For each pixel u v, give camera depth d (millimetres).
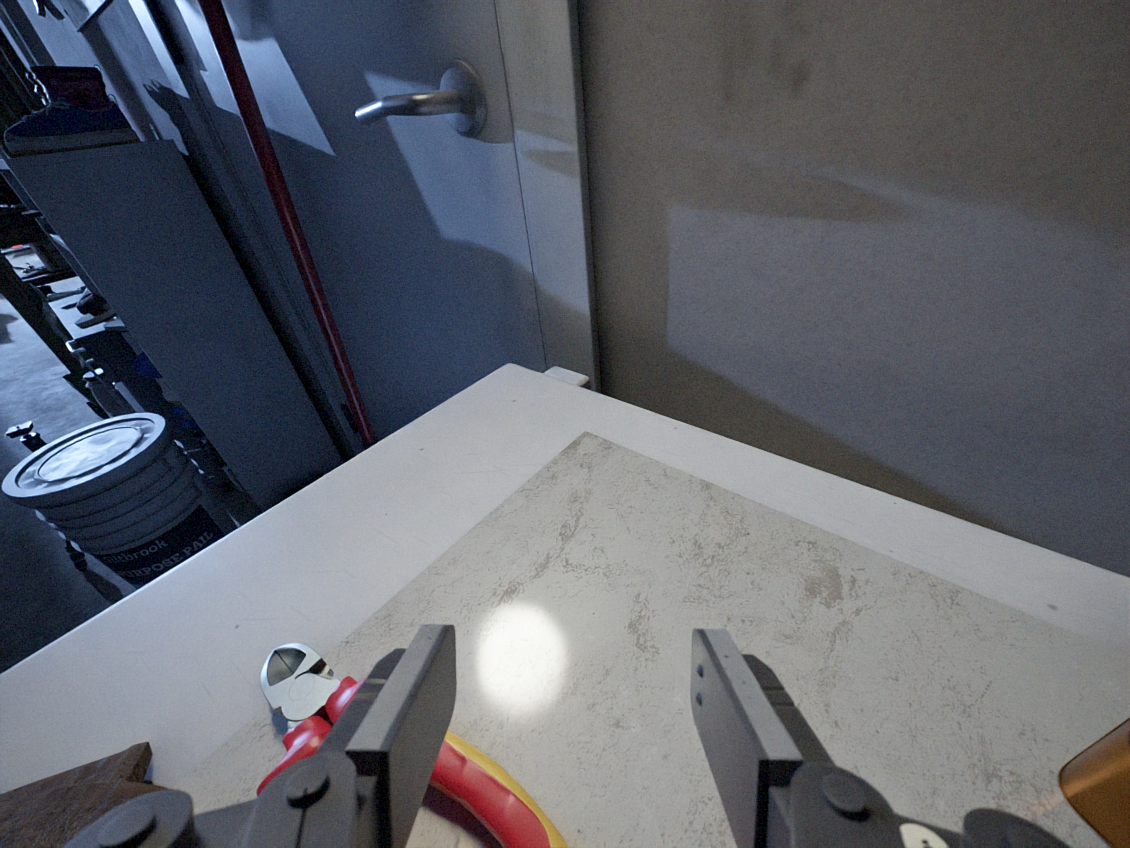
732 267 365
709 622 217
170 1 724
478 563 258
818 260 323
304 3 527
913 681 188
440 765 165
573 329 501
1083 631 198
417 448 354
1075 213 235
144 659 232
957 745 169
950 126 248
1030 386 283
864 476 384
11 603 1358
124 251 973
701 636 96
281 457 1369
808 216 312
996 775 161
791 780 61
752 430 433
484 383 426
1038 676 185
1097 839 146
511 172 459
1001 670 188
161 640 240
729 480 293
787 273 340
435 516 293
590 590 237
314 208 773
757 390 408
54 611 1318
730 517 267
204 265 1084
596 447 331
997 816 56
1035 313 264
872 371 338
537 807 155
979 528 246
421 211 587
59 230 893
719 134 322
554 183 417
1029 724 172
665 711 188
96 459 1079
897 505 264
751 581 232
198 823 60
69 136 877
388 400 1022
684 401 469
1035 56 218
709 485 289
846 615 213
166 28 776
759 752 67
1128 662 186
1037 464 302
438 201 555
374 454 353
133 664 230
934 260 281
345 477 334
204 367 1148
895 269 296
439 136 498
